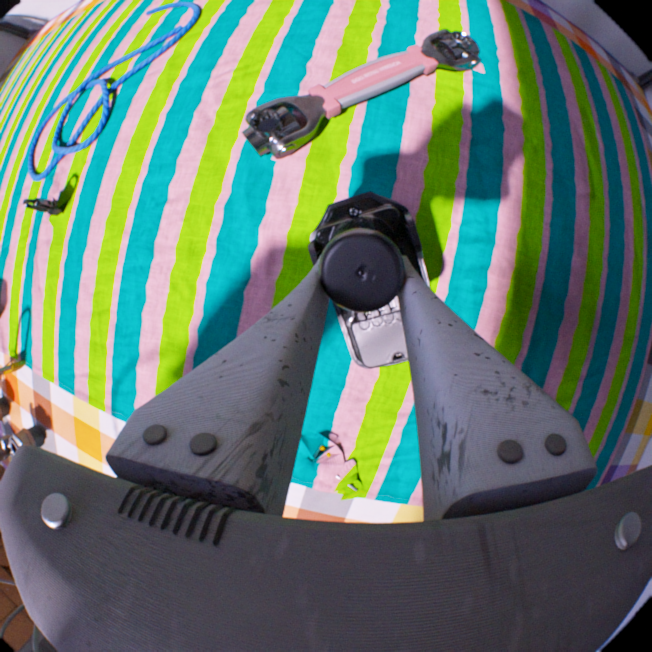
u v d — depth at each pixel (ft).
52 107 0.878
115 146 0.871
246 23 0.758
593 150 0.672
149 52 0.806
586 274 0.753
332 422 0.903
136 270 0.914
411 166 0.790
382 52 0.736
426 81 0.737
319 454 0.910
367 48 0.739
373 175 0.806
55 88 0.864
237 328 0.899
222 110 0.821
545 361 0.809
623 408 0.776
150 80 0.825
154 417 0.173
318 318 0.329
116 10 0.767
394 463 0.901
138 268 0.912
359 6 0.704
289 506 0.963
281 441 0.183
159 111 0.839
